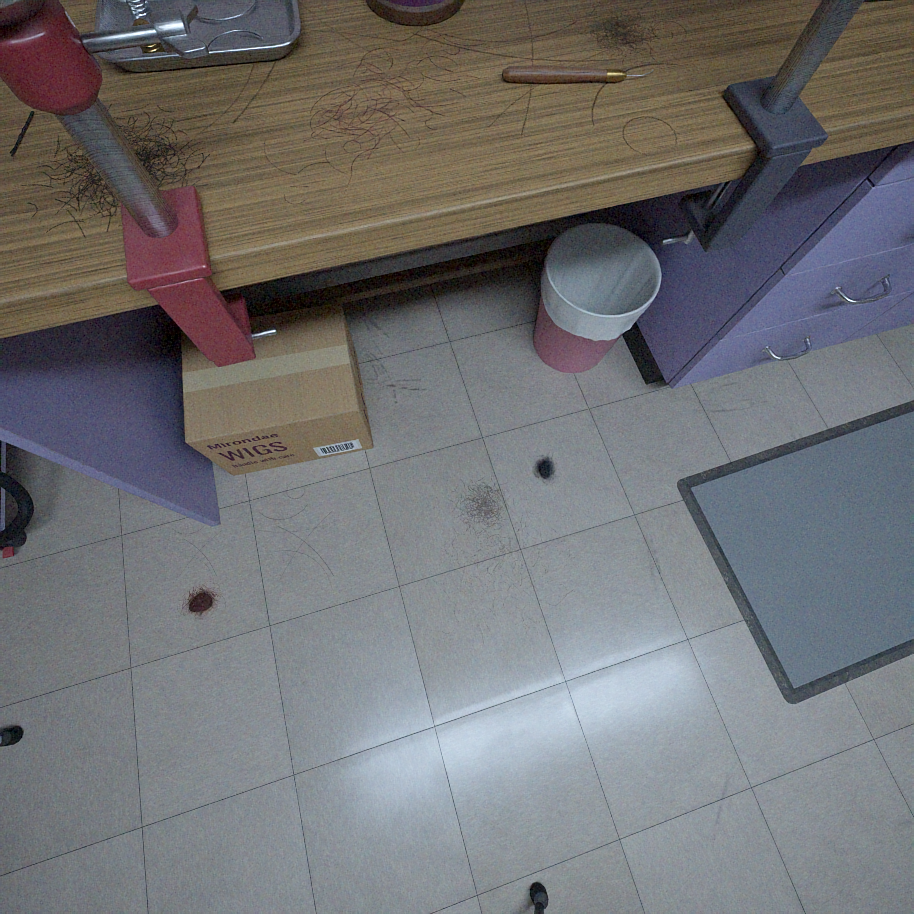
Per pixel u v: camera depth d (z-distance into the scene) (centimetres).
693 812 98.1
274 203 36.0
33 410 63.5
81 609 107.9
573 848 95.5
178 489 98.3
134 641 106.0
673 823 97.4
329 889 92.2
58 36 22.1
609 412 128.2
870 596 113.2
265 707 102.3
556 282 124.4
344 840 94.9
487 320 136.9
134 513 115.5
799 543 116.9
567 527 117.4
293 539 114.5
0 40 21.2
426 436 124.4
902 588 114.0
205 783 97.4
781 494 121.1
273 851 94.0
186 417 98.5
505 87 41.0
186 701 102.3
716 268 95.0
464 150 38.4
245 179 36.7
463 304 138.6
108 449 77.9
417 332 134.9
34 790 96.2
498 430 125.5
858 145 43.2
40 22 21.5
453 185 37.1
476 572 113.1
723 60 43.1
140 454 87.3
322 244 35.8
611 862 94.9
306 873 92.9
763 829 97.5
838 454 125.3
